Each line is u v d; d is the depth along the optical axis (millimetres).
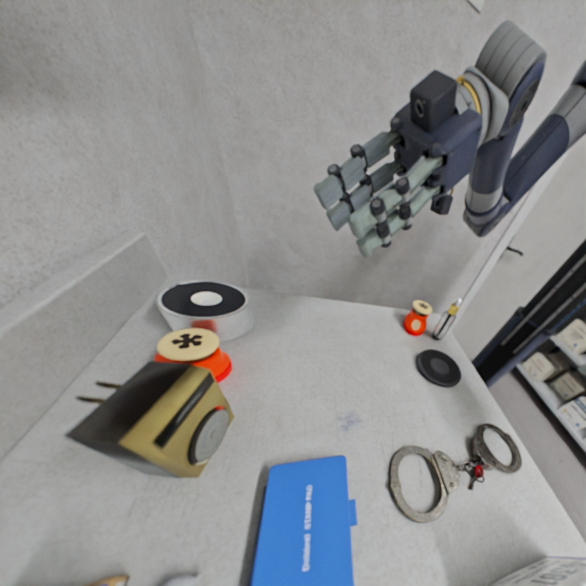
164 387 148
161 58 361
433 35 539
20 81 188
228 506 182
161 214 364
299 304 403
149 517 164
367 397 308
